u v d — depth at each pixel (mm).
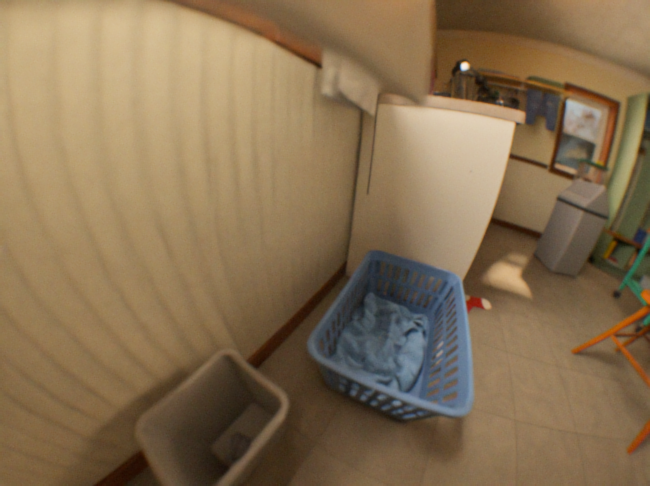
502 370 443
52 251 95
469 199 565
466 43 1352
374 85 486
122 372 172
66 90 70
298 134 426
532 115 1119
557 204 975
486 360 499
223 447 276
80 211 121
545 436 184
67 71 63
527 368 414
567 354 387
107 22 70
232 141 289
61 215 102
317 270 730
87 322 133
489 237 1561
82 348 122
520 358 462
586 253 755
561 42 642
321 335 440
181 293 272
